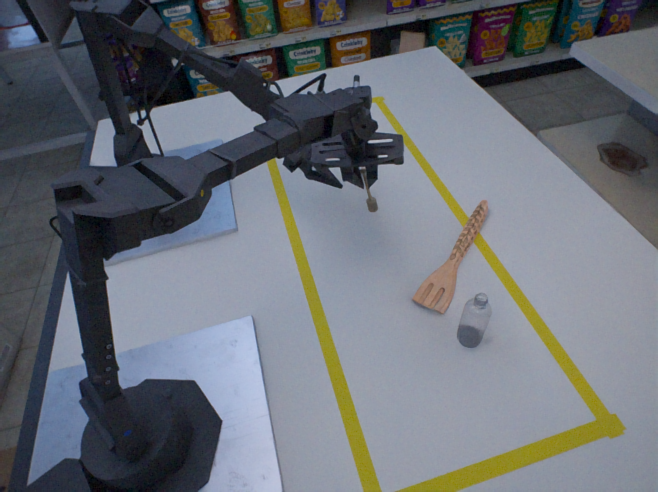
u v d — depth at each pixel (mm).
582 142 1349
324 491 570
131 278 857
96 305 404
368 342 714
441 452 589
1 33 1975
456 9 2160
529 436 592
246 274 837
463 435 602
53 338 779
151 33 689
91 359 449
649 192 1175
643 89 998
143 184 402
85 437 552
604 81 2499
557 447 579
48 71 3329
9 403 1450
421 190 956
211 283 830
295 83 1348
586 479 550
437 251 833
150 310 799
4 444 1354
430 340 706
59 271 892
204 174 418
